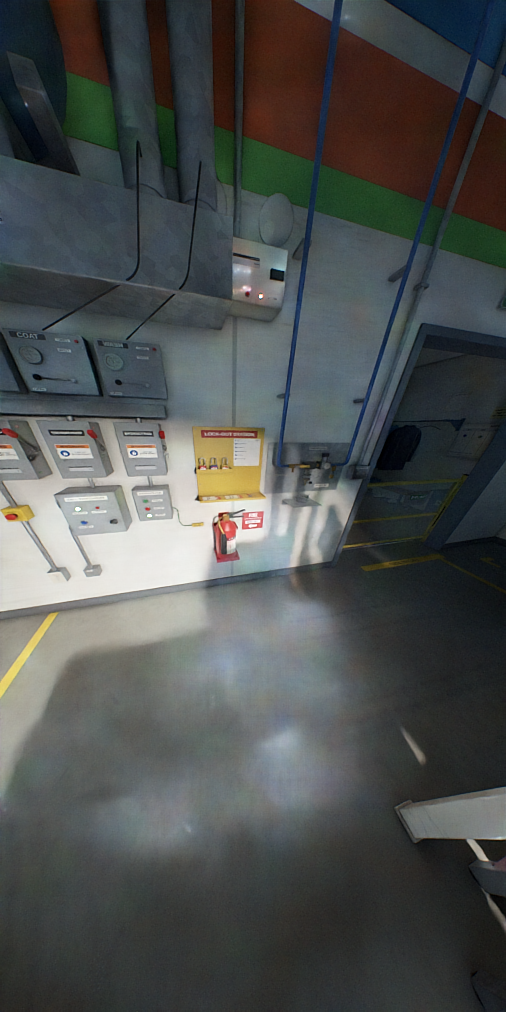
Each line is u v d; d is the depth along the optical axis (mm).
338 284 856
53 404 774
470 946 513
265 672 1081
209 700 966
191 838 641
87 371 777
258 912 545
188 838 641
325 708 946
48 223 488
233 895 564
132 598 1518
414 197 774
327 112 587
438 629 1336
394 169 725
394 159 713
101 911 542
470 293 992
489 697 997
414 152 716
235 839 641
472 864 597
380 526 2061
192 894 564
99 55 511
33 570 1214
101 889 568
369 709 946
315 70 591
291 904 555
